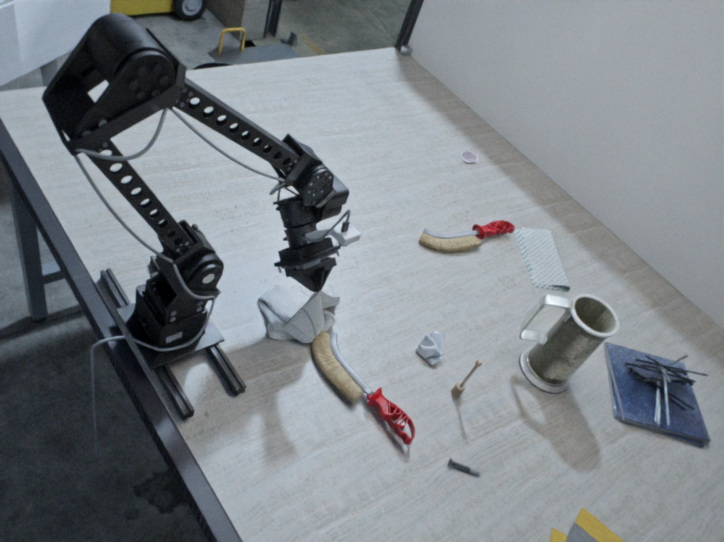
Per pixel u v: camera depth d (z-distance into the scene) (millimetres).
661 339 1459
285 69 1807
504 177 1744
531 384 1250
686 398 1323
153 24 3336
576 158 1726
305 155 939
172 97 671
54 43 1830
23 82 2712
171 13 3467
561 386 1249
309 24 3847
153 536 1627
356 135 1678
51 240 1161
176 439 969
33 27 1721
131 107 649
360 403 1105
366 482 1007
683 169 1510
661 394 1310
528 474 1104
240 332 1136
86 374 1879
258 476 963
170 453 952
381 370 1168
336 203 1078
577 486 1116
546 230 1605
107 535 1598
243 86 1685
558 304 1144
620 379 1306
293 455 1003
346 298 1266
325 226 1396
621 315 1477
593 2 1560
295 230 1047
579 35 1613
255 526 911
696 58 1415
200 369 1061
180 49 3244
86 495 1648
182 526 1663
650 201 1598
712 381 1409
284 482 968
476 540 992
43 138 1333
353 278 1310
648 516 1115
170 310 970
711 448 1269
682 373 1373
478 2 1822
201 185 1373
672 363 1292
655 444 1234
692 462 1230
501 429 1154
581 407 1246
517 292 1428
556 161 1778
